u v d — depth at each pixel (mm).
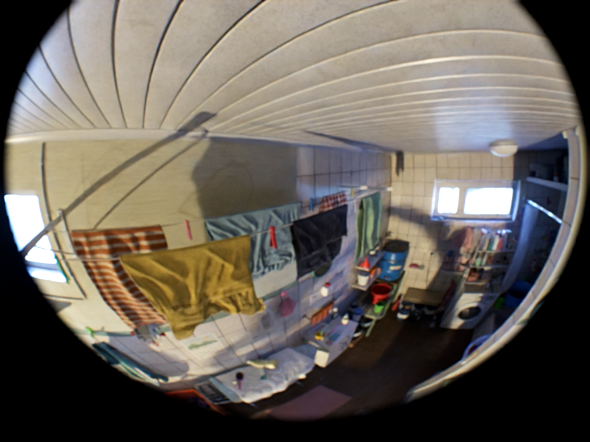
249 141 818
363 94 319
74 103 152
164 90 241
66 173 264
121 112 287
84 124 271
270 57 193
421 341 934
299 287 1055
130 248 318
